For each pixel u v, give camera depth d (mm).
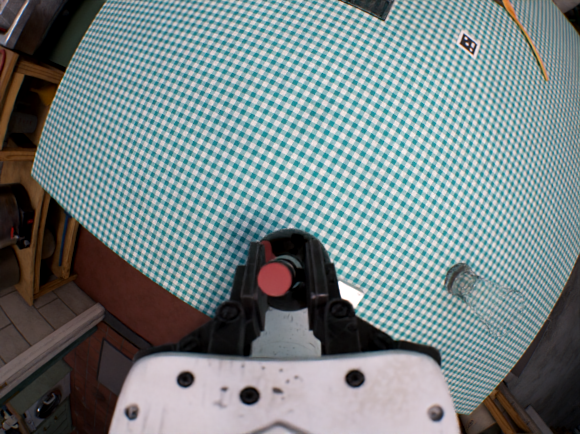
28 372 730
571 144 333
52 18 518
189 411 51
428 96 371
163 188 437
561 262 379
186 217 441
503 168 373
